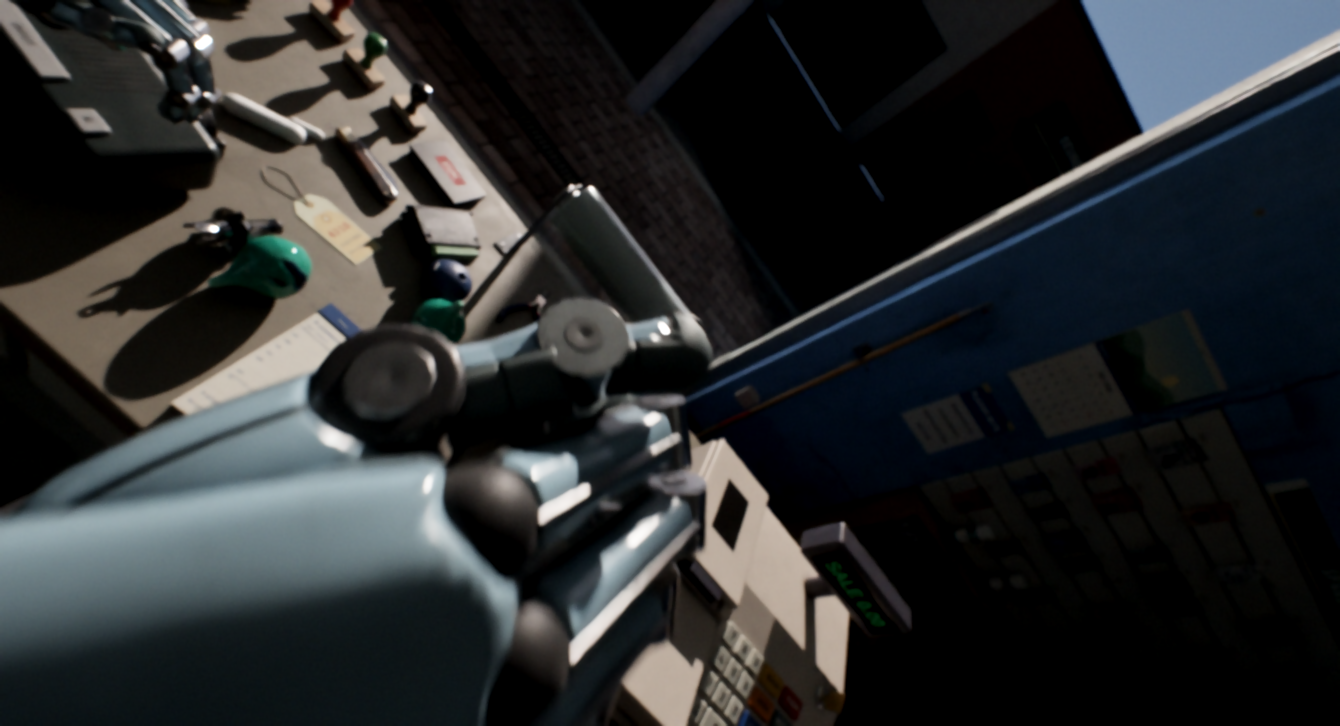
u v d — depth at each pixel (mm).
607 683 105
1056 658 2199
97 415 470
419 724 63
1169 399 1533
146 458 64
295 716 57
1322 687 1810
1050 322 1550
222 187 516
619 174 3019
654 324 107
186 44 377
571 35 3324
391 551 62
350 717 59
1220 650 1883
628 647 111
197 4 577
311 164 597
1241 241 1291
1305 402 1415
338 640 58
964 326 1650
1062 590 2008
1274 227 1255
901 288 1726
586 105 3077
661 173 3442
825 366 1912
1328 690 1808
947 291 1615
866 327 1774
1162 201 1309
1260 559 1661
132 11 347
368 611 59
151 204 465
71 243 414
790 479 2265
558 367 93
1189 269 1359
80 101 403
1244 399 1465
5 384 692
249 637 54
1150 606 1900
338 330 532
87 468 64
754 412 2027
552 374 93
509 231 793
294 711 56
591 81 3256
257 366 464
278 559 58
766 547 644
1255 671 1876
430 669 63
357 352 83
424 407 81
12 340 465
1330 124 1135
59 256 406
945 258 1627
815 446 2120
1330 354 1341
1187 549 1735
